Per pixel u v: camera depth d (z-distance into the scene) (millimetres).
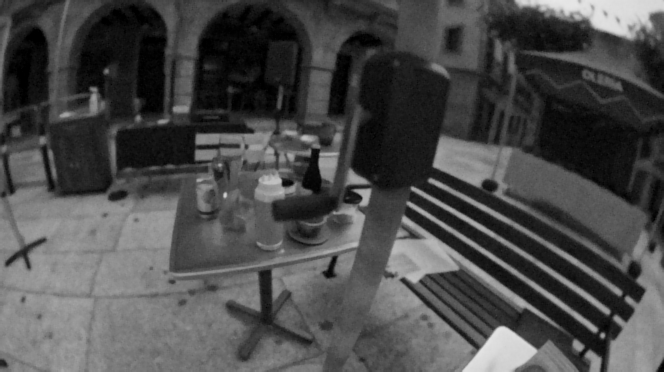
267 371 793
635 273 234
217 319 1005
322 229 666
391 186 234
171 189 2247
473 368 267
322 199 229
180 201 701
